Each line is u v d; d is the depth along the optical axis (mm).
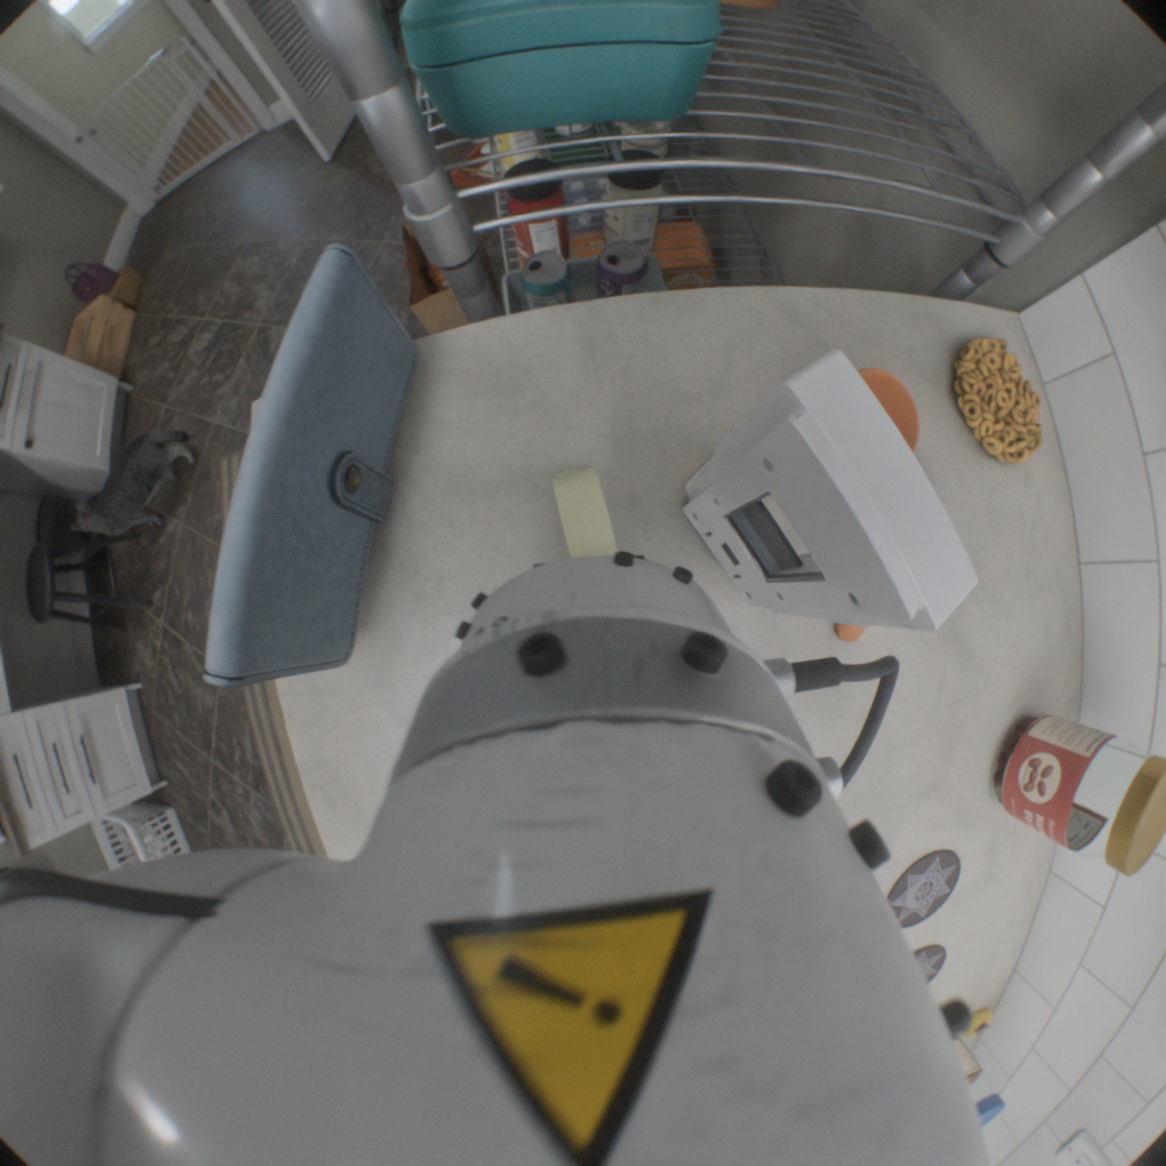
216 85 1229
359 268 149
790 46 143
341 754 236
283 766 1195
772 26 257
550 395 225
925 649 216
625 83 122
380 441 211
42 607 788
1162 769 87
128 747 1088
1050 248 147
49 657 1015
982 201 184
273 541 144
